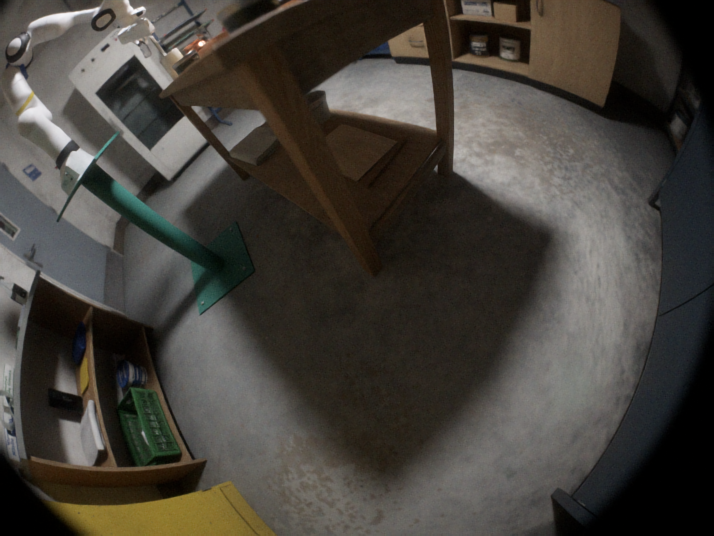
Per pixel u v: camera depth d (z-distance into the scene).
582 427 0.250
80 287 1.118
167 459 0.538
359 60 2.264
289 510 0.443
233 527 0.305
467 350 0.625
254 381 0.827
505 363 0.543
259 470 0.582
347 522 0.372
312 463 0.566
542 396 0.414
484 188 0.907
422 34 1.404
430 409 0.565
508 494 0.246
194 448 0.689
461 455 0.427
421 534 0.260
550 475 0.205
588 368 0.361
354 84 1.909
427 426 0.534
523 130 0.971
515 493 0.234
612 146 0.638
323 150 0.420
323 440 0.613
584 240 0.582
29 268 0.666
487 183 0.913
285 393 0.761
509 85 1.204
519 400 0.450
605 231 0.536
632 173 0.513
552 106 0.961
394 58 1.941
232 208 1.526
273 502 0.476
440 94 0.683
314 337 0.855
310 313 0.918
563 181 0.738
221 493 0.453
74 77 0.965
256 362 0.874
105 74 1.196
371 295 0.867
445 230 0.887
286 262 1.104
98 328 0.893
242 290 1.113
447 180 1.007
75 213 1.570
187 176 2.241
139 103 1.735
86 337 0.697
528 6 0.821
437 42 0.520
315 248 1.085
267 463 0.598
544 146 0.867
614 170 0.593
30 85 0.698
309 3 0.218
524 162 0.879
